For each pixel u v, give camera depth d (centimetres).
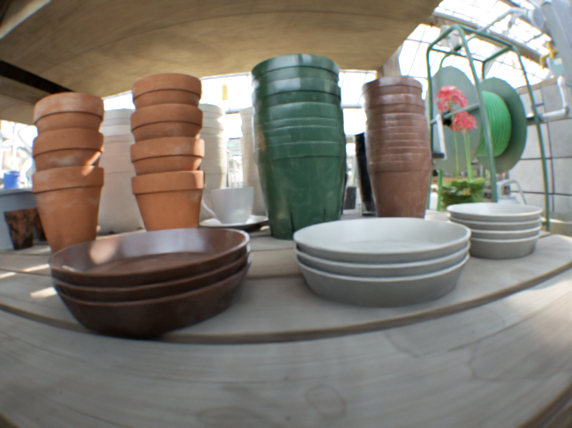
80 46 40.0
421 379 9.3
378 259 15.9
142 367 11.0
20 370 7.6
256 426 7.8
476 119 74.5
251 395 9.6
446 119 88.9
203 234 28.2
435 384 8.7
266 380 10.7
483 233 22.5
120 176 57.4
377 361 11.2
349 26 50.0
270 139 39.3
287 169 39.1
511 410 5.5
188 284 14.8
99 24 35.3
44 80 52.4
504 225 20.9
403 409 7.8
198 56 59.9
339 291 17.7
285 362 12.0
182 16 41.3
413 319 15.5
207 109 59.8
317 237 26.9
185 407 8.6
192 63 63.3
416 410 7.6
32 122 67.1
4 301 14.9
